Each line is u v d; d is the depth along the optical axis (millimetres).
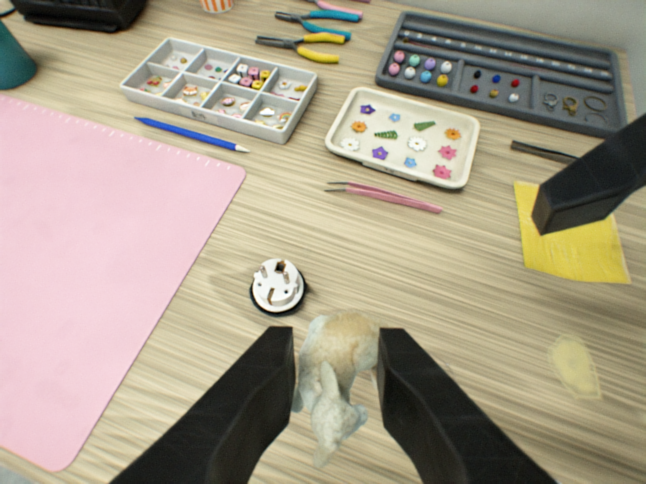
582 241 314
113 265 297
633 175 92
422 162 358
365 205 333
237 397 89
